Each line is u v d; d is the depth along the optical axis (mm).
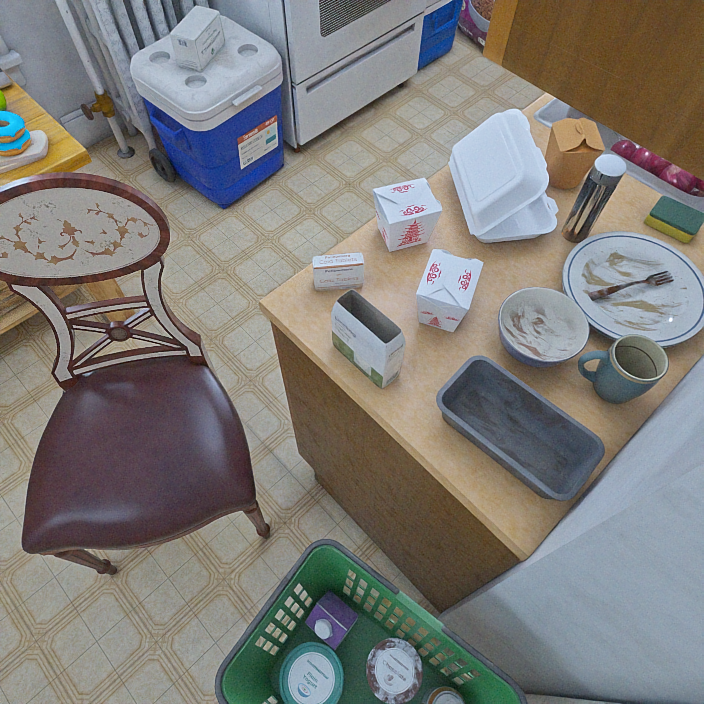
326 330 1033
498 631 1119
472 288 960
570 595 729
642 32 339
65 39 2252
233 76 1996
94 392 1393
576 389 978
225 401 1421
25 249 1179
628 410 960
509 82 2860
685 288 1059
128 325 1375
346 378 984
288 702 940
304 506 1781
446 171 1243
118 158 2554
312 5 2039
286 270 2251
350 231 2358
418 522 1196
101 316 2130
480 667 848
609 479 758
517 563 918
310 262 2273
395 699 919
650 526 497
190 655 1575
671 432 627
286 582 887
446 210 1185
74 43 2128
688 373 983
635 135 380
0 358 2035
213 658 1572
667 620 579
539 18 380
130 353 1443
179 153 2257
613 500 597
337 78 2376
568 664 912
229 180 2280
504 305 988
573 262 1083
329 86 2372
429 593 1570
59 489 1271
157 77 1986
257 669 961
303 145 2615
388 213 1046
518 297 1008
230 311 2149
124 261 1249
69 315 1313
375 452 1115
